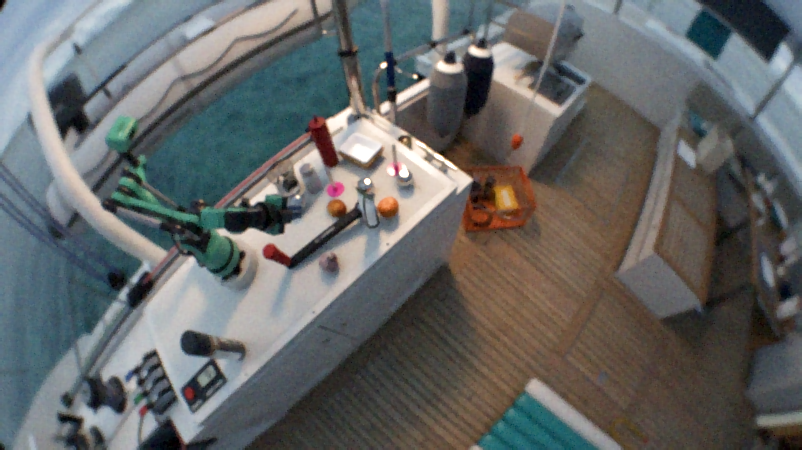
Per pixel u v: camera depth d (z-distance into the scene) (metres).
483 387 1.268
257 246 0.728
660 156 1.905
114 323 0.551
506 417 1.128
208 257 0.535
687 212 1.239
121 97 0.795
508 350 1.354
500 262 1.588
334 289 0.675
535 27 1.114
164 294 0.646
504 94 1.481
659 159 1.895
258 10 1.086
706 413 0.945
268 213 0.458
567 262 1.577
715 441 0.791
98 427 0.386
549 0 2.777
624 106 2.390
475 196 1.683
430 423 1.186
